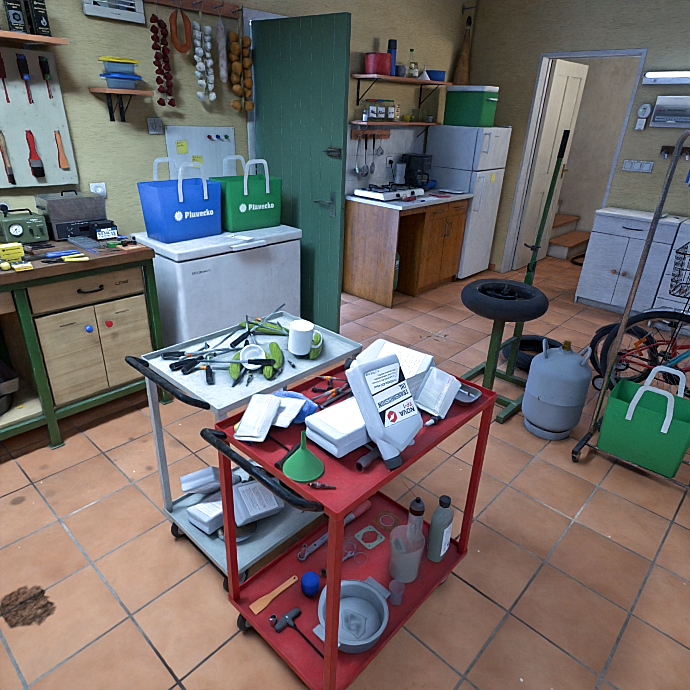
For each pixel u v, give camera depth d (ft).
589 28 14.142
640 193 14.415
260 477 3.568
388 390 4.072
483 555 6.508
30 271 6.973
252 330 5.894
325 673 4.307
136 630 5.428
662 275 13.684
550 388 8.413
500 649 5.400
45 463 7.783
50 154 8.591
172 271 8.942
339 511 3.506
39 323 7.435
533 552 6.592
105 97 9.054
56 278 7.333
